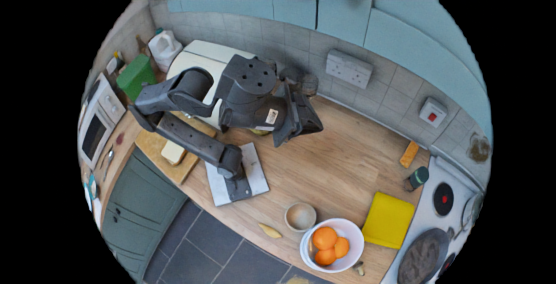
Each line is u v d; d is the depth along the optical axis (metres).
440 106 0.532
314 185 0.694
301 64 0.793
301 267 0.561
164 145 0.760
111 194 0.727
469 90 0.177
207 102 0.739
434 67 0.205
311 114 0.391
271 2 0.269
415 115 0.655
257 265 1.326
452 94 0.211
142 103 0.381
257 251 1.383
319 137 0.780
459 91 0.196
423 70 0.223
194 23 0.879
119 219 0.805
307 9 0.253
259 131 0.758
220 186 0.686
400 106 0.673
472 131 0.483
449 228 0.551
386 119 0.767
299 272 1.292
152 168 1.024
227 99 0.301
